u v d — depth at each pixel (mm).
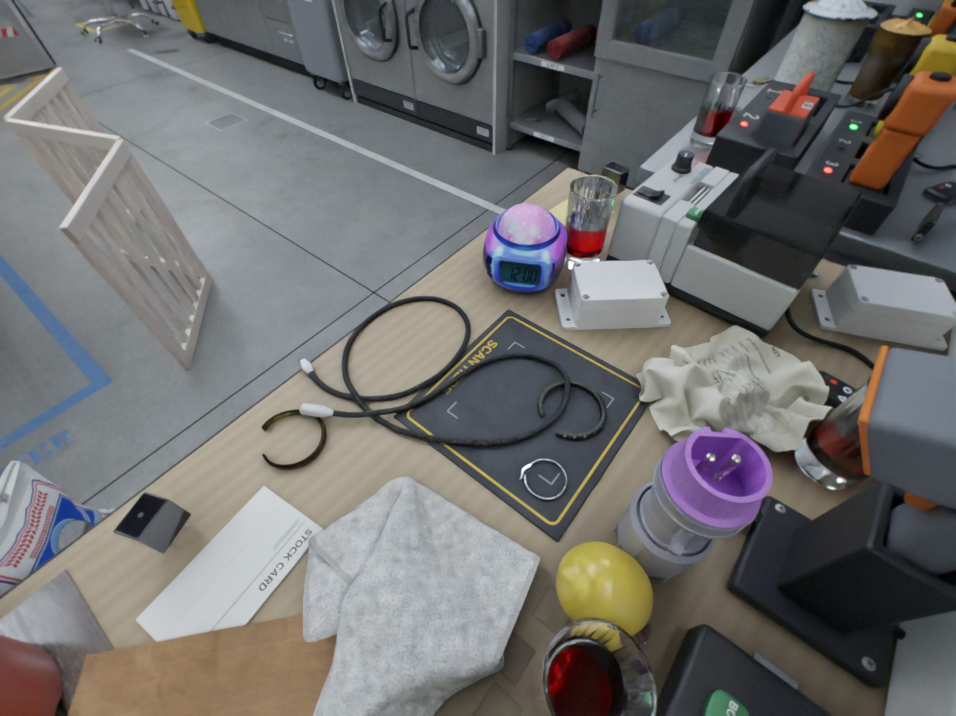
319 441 437
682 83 1743
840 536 290
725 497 231
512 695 309
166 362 1609
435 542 359
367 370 493
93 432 1427
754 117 750
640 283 506
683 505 252
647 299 493
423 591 317
